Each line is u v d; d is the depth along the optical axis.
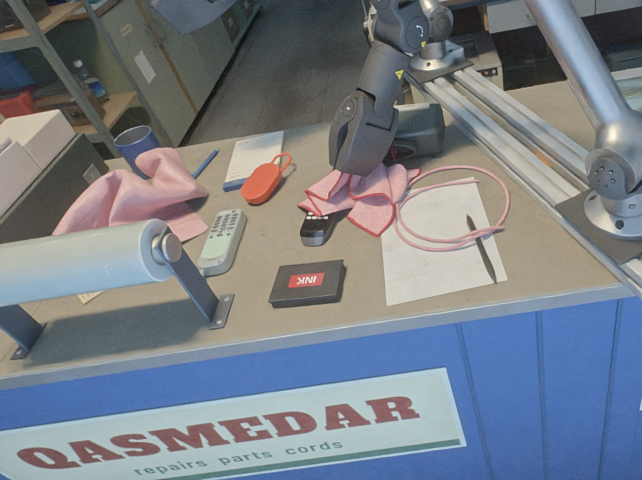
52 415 0.824
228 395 0.818
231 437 0.898
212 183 0.987
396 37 0.771
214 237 0.819
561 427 0.957
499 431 0.952
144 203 0.848
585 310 0.734
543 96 1.039
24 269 0.609
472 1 1.961
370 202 0.844
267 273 0.770
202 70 3.332
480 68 2.220
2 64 2.400
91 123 2.180
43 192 0.909
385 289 0.708
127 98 2.455
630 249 0.633
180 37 3.116
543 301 0.665
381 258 0.756
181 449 0.914
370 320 0.672
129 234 0.611
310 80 3.467
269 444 0.922
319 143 1.038
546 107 1.005
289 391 0.815
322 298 0.698
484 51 2.325
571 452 1.029
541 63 2.690
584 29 0.578
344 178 0.840
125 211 0.842
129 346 0.702
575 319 0.746
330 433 0.910
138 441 0.887
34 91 2.306
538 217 0.770
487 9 1.983
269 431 0.892
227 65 3.903
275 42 4.141
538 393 0.873
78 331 0.740
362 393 0.832
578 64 0.580
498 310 0.671
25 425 0.838
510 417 0.921
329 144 0.825
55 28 2.398
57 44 2.446
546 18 0.573
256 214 0.888
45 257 0.610
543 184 0.765
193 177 1.001
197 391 0.805
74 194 0.981
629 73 1.055
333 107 3.112
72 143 1.000
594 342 0.786
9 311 0.702
